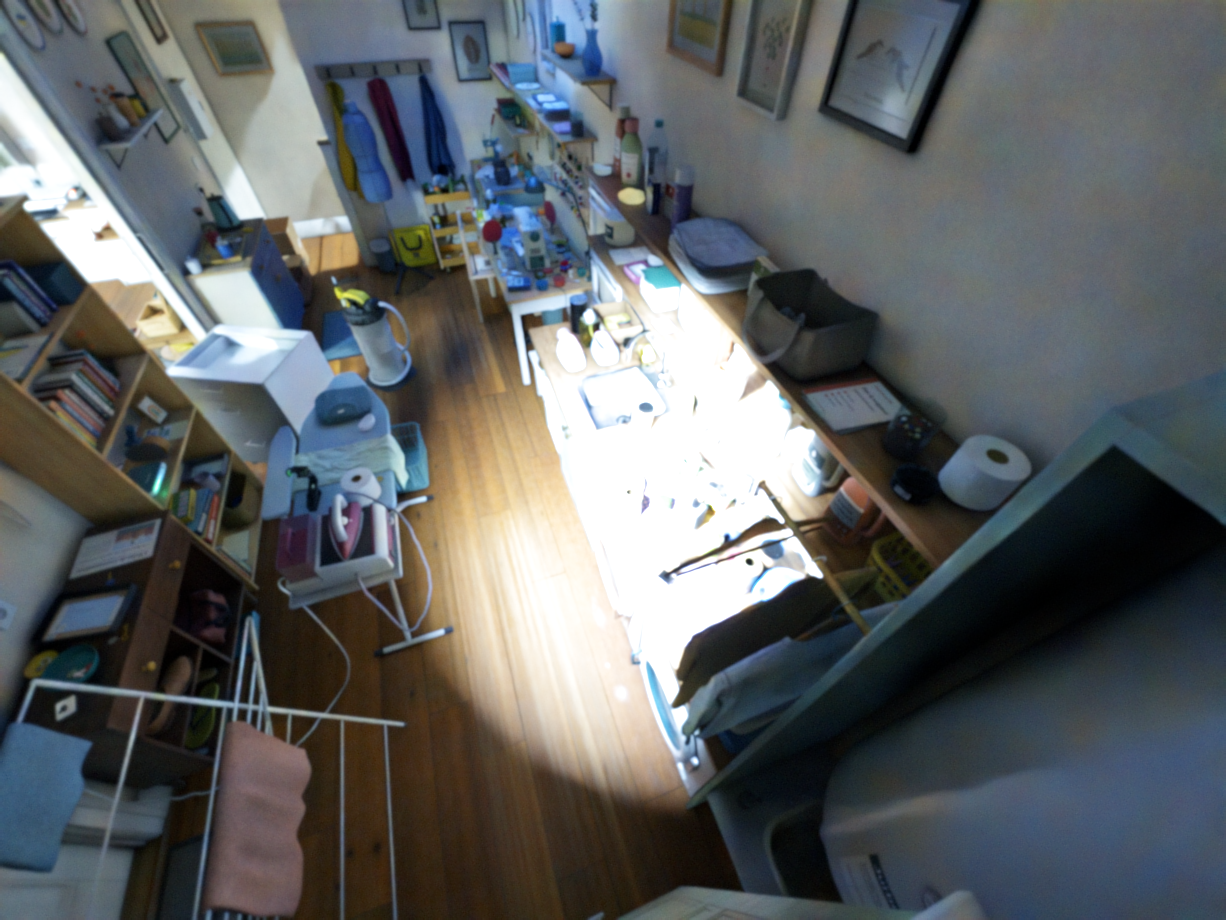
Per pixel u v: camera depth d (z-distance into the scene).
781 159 1.412
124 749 1.652
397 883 1.872
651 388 2.475
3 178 4.320
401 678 2.373
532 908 1.833
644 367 2.568
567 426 2.462
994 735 0.656
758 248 1.512
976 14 0.858
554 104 2.938
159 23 3.842
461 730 2.227
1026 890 0.582
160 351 3.976
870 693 1.067
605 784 2.099
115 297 4.597
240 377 2.623
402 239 4.837
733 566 1.690
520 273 3.488
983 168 0.912
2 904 1.451
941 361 1.095
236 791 1.050
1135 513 0.566
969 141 0.923
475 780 2.100
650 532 1.897
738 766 1.262
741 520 1.942
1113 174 0.741
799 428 1.440
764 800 1.724
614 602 2.354
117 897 1.798
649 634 1.990
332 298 4.642
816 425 1.136
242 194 4.710
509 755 2.165
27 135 4.187
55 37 2.592
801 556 1.832
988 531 0.424
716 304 1.477
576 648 2.485
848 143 1.181
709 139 1.726
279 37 4.303
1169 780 0.430
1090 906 0.507
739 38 1.448
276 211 5.211
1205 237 0.668
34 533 1.776
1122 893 0.472
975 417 1.053
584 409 2.356
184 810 2.009
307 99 4.661
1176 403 0.324
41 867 1.065
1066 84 0.766
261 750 1.174
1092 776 0.501
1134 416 0.315
